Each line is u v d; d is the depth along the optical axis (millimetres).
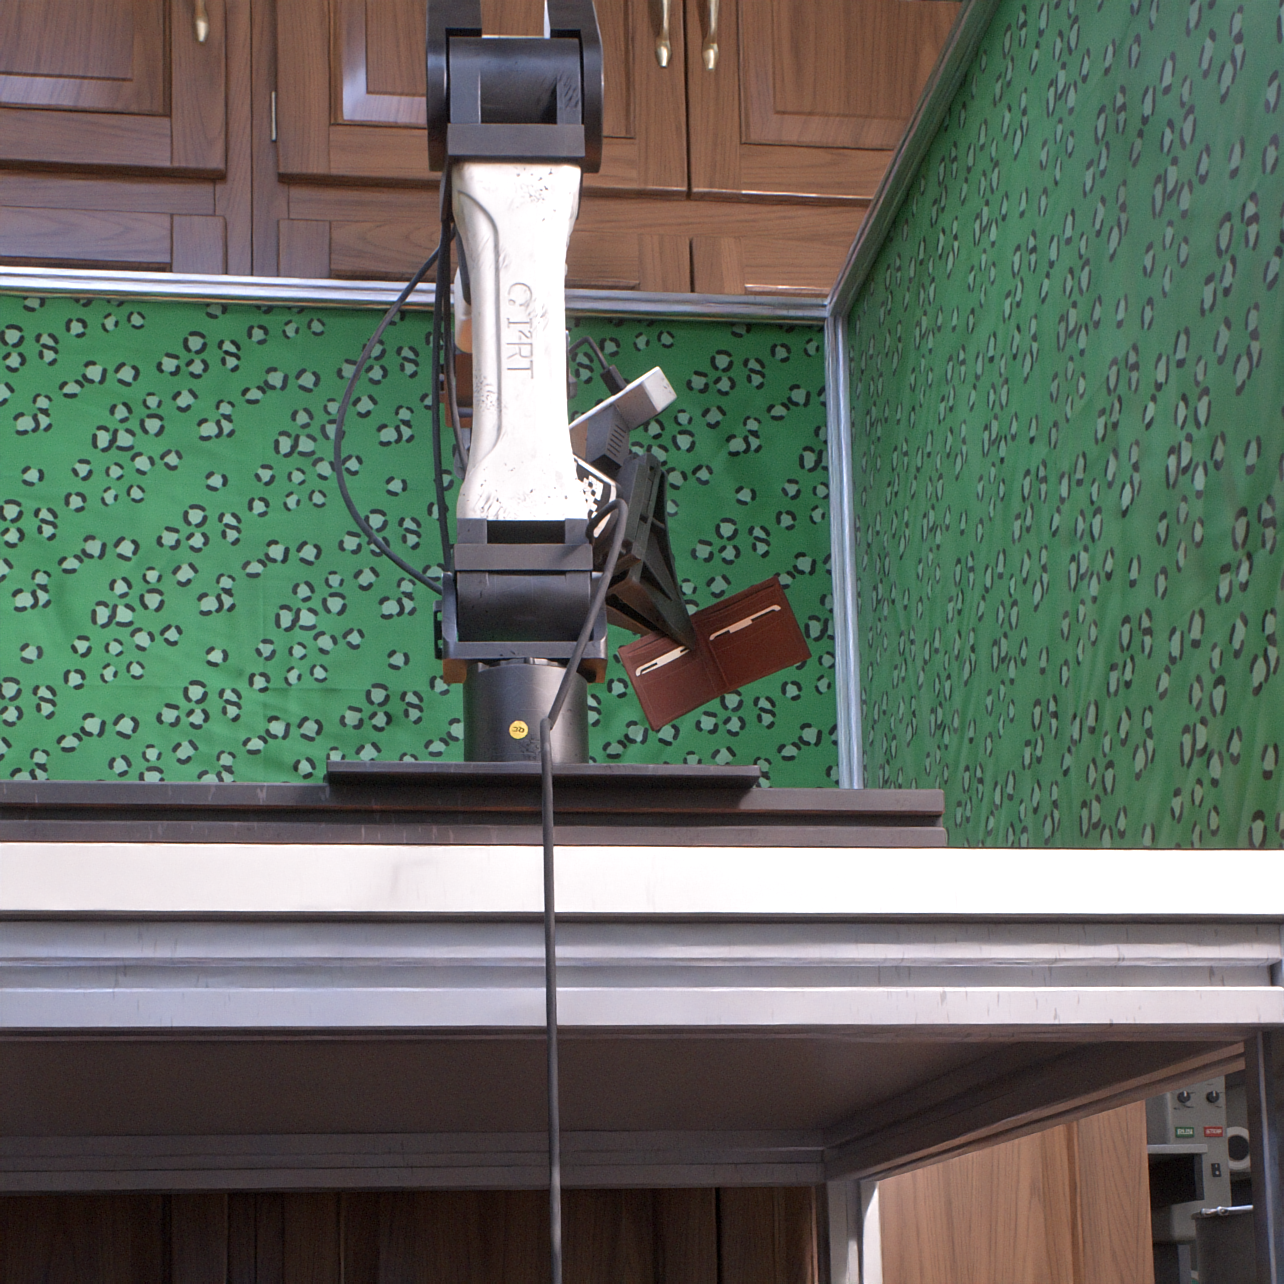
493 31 2167
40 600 1926
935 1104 1543
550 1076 852
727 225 2193
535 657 1010
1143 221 1281
